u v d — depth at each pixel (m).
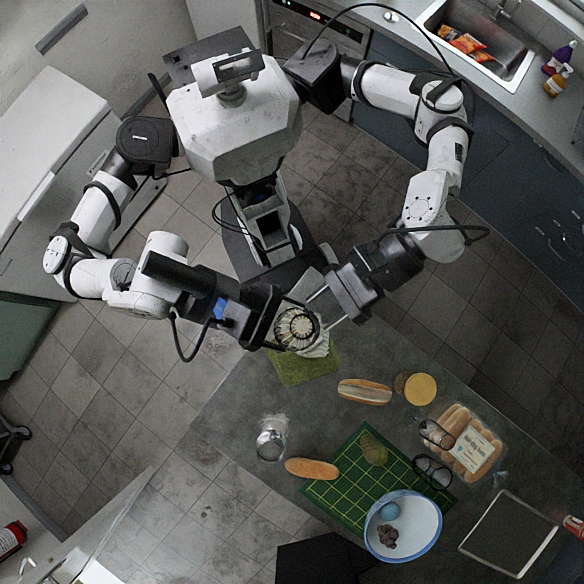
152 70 1.898
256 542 1.689
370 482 0.904
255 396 0.945
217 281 0.482
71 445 1.761
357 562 1.353
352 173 1.990
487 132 1.295
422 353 0.959
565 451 1.738
